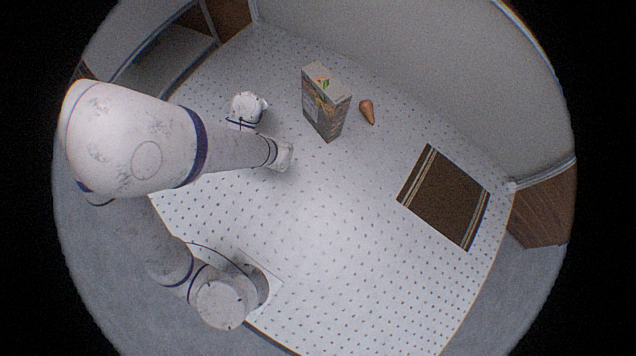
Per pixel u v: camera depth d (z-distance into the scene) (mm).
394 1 651
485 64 616
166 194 903
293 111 1015
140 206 326
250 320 775
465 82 761
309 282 834
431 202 920
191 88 1055
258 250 860
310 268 848
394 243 878
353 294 824
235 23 1736
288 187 927
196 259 631
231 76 1064
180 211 887
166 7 1143
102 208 246
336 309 807
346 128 999
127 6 751
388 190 933
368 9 757
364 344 765
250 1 1006
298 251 864
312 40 1133
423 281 836
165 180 210
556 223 1002
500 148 881
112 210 262
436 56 759
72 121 116
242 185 924
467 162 977
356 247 872
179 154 215
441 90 894
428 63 819
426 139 999
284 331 777
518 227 1549
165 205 890
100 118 125
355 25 878
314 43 1131
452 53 692
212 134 311
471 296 810
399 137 996
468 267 848
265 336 770
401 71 963
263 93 1038
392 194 929
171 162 204
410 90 1031
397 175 950
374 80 1074
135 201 309
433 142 997
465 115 907
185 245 570
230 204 902
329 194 923
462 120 946
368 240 880
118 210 273
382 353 751
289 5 962
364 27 861
